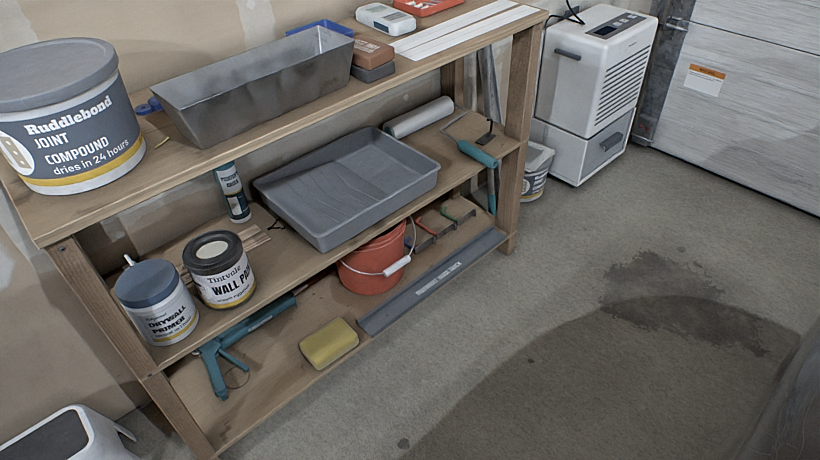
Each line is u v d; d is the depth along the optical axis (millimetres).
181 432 1047
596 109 1737
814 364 434
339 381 1398
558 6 1790
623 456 1218
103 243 1071
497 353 1446
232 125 815
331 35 937
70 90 644
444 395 1355
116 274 1099
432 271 1541
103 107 695
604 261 1696
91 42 746
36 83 653
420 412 1322
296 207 1173
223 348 1339
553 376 1385
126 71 943
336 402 1351
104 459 1086
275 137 847
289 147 1286
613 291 1599
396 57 1036
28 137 656
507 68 1759
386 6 1185
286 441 1276
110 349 1206
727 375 1366
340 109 913
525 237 1795
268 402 1247
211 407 1242
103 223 1050
